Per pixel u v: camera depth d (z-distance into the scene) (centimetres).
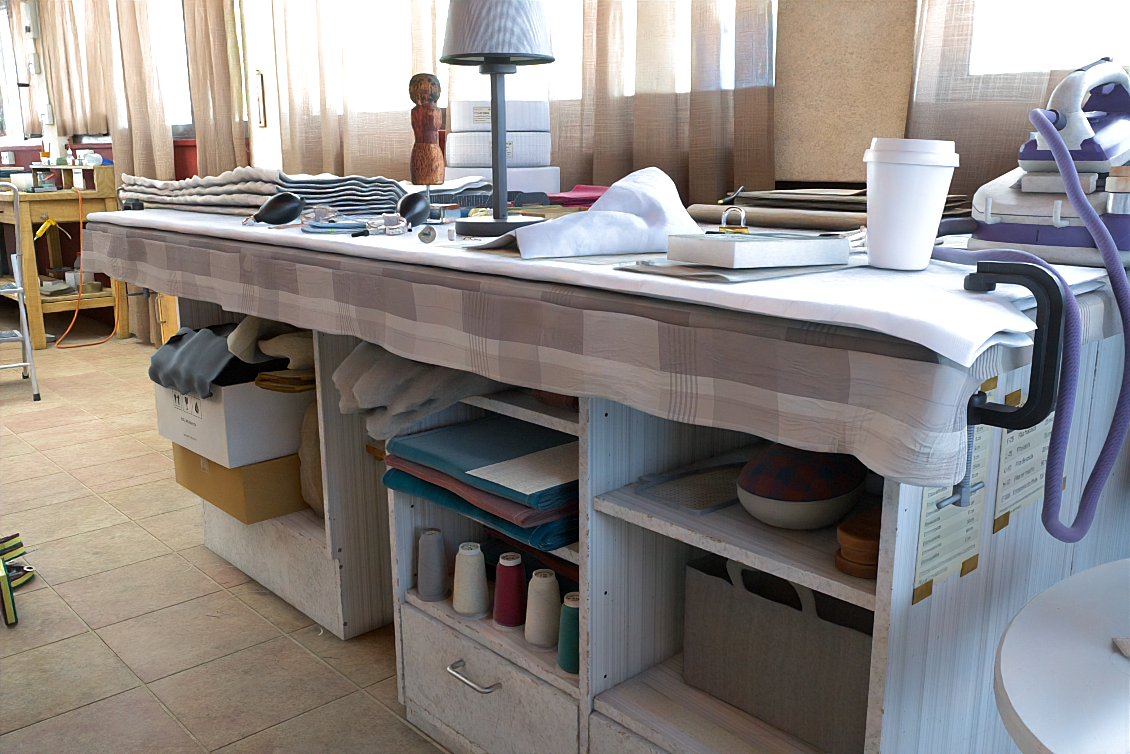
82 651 204.0
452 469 145.5
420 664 169.4
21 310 413.4
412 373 139.4
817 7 209.2
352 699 185.7
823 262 99.0
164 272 179.6
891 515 96.9
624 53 247.6
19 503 291.3
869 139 205.2
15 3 615.2
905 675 103.5
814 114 213.8
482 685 156.2
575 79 262.7
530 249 108.9
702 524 120.8
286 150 386.8
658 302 93.2
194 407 221.6
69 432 365.8
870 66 202.5
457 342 115.6
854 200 172.9
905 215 95.6
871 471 130.4
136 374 461.8
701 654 137.5
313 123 365.1
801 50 213.7
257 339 209.8
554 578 150.2
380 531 210.0
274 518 221.7
